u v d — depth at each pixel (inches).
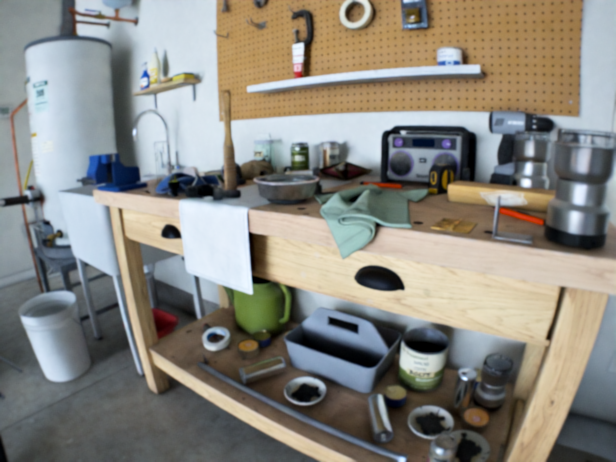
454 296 22.77
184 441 45.22
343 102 47.35
